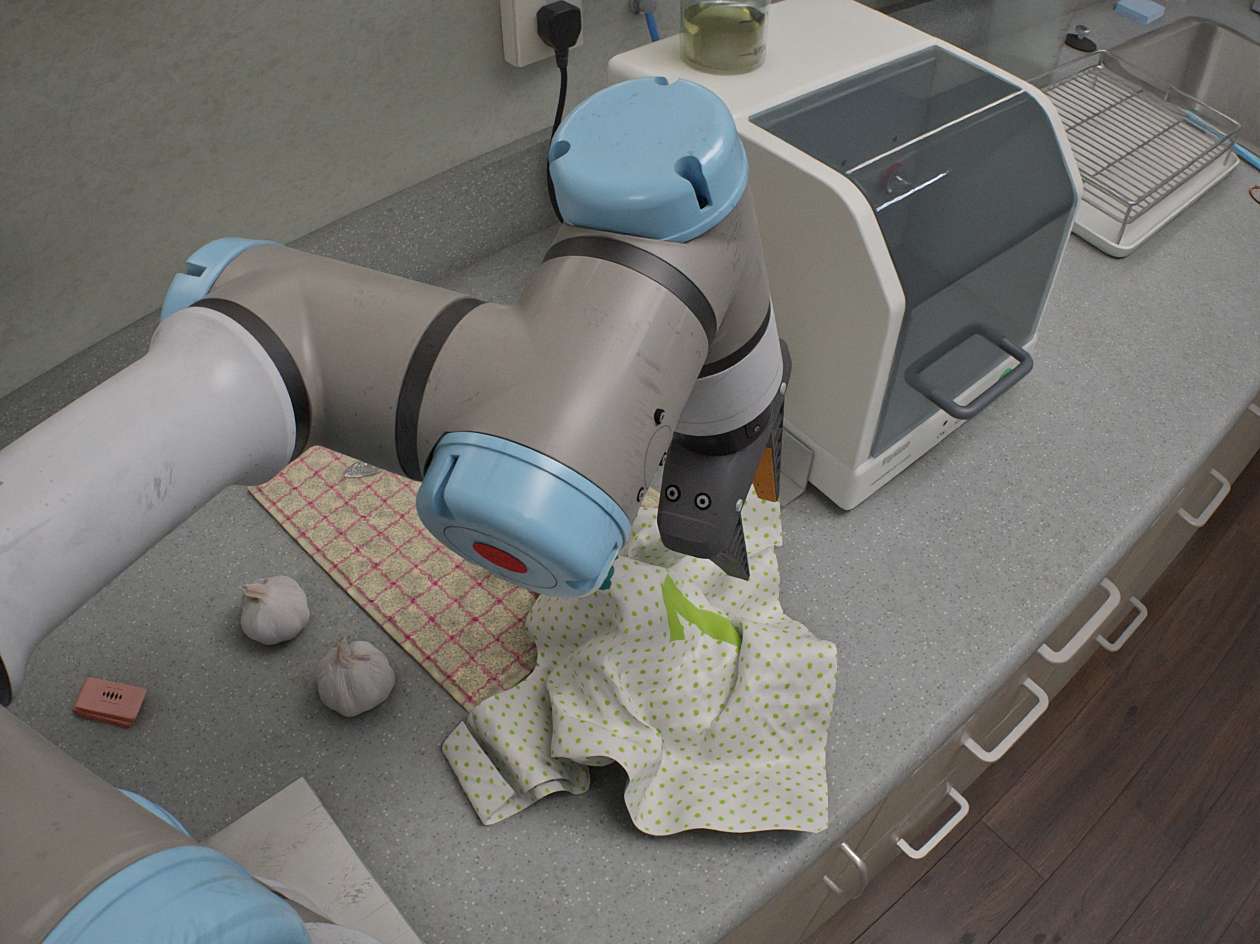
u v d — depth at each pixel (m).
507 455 0.272
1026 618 0.666
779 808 0.558
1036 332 0.777
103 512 0.239
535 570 0.289
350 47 0.723
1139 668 1.615
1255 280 0.925
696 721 0.588
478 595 0.684
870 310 0.588
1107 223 0.974
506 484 0.269
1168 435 0.777
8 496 0.219
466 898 0.548
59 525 0.227
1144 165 1.060
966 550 0.706
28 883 0.124
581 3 0.808
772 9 0.726
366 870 0.542
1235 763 1.474
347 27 0.710
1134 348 0.849
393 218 0.837
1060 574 0.689
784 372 0.470
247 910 0.140
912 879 1.397
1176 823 1.415
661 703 0.593
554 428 0.276
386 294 0.306
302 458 0.770
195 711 0.627
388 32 0.737
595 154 0.301
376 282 0.312
